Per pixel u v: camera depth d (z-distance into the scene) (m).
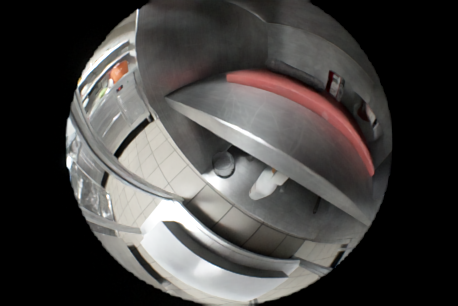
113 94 0.281
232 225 0.374
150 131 0.918
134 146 0.780
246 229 0.352
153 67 0.085
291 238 0.245
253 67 0.309
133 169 0.580
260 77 0.117
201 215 0.412
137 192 0.443
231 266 0.104
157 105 0.140
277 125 0.067
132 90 0.539
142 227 0.180
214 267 0.082
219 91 0.115
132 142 0.833
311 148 0.052
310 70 0.236
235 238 0.318
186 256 0.106
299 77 0.126
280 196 0.322
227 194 0.352
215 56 0.169
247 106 0.085
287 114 0.077
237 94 0.105
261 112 0.078
